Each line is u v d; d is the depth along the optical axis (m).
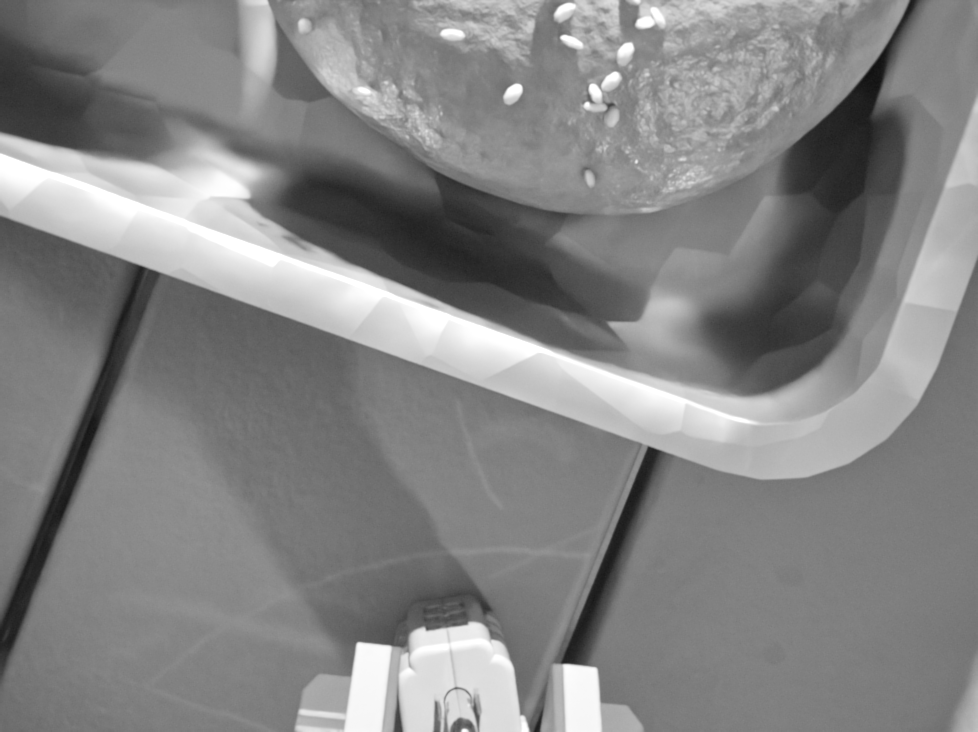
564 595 0.332
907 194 0.300
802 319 0.314
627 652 0.333
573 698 0.279
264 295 0.286
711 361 0.312
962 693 0.337
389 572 0.330
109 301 0.325
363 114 0.291
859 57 0.285
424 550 0.330
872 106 0.318
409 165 0.324
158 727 0.329
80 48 0.320
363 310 0.287
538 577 0.331
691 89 0.278
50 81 0.318
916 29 0.313
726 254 0.327
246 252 0.286
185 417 0.327
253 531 0.328
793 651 0.334
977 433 0.334
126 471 0.327
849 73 0.286
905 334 0.292
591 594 0.344
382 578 0.330
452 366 0.289
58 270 0.324
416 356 0.288
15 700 0.328
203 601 0.328
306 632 0.330
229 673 0.329
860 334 0.299
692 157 0.285
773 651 0.334
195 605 0.328
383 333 0.288
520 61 0.275
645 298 0.325
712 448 0.291
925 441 0.334
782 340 0.314
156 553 0.328
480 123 0.281
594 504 0.331
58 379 0.325
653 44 0.274
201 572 0.328
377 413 0.328
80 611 0.327
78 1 0.319
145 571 0.328
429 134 0.286
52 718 0.328
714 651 0.334
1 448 0.325
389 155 0.324
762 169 0.327
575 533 0.331
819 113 0.289
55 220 0.284
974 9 0.299
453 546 0.330
